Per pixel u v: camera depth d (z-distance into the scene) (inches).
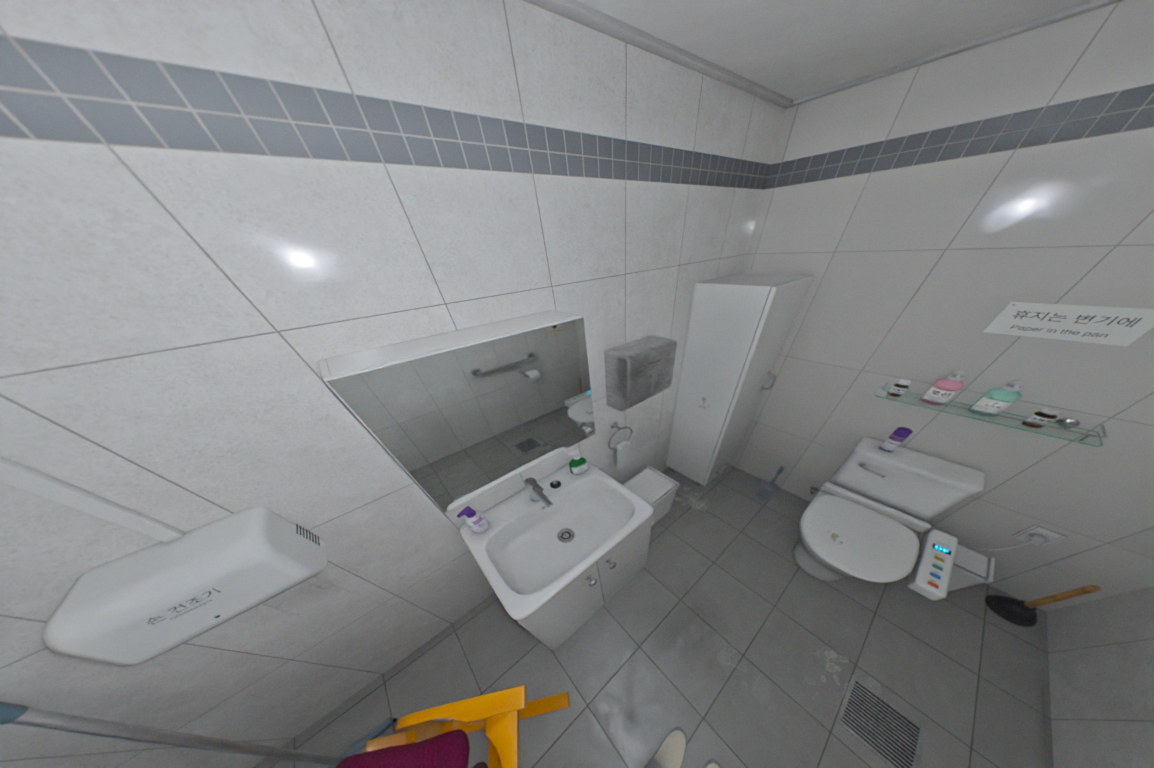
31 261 13.82
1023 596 51.07
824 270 47.30
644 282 40.76
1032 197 31.51
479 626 53.72
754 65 30.37
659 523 70.37
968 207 34.67
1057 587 47.11
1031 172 30.83
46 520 18.03
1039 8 25.03
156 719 28.57
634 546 45.62
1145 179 27.14
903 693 42.44
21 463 16.44
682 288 46.99
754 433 74.16
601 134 27.17
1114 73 25.82
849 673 44.71
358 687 46.29
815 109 39.17
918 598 52.86
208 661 28.92
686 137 33.15
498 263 27.19
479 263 26.16
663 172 33.55
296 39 15.21
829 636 48.88
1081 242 30.87
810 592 54.93
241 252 17.55
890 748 38.08
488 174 23.28
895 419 50.97
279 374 21.43
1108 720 34.66
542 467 47.58
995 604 50.26
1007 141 30.88
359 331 23.15
